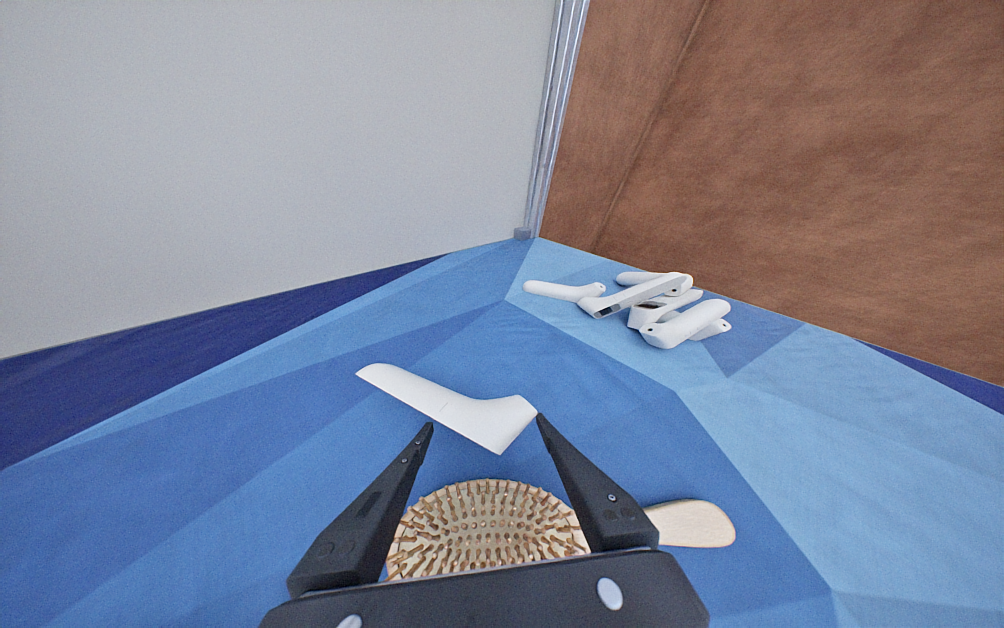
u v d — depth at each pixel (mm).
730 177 750
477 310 348
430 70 294
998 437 215
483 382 241
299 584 61
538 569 57
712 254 907
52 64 161
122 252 238
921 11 432
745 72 613
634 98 670
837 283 722
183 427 189
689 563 138
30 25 149
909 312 656
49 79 164
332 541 69
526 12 314
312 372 241
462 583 55
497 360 268
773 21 543
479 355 273
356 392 224
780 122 622
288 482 162
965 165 488
